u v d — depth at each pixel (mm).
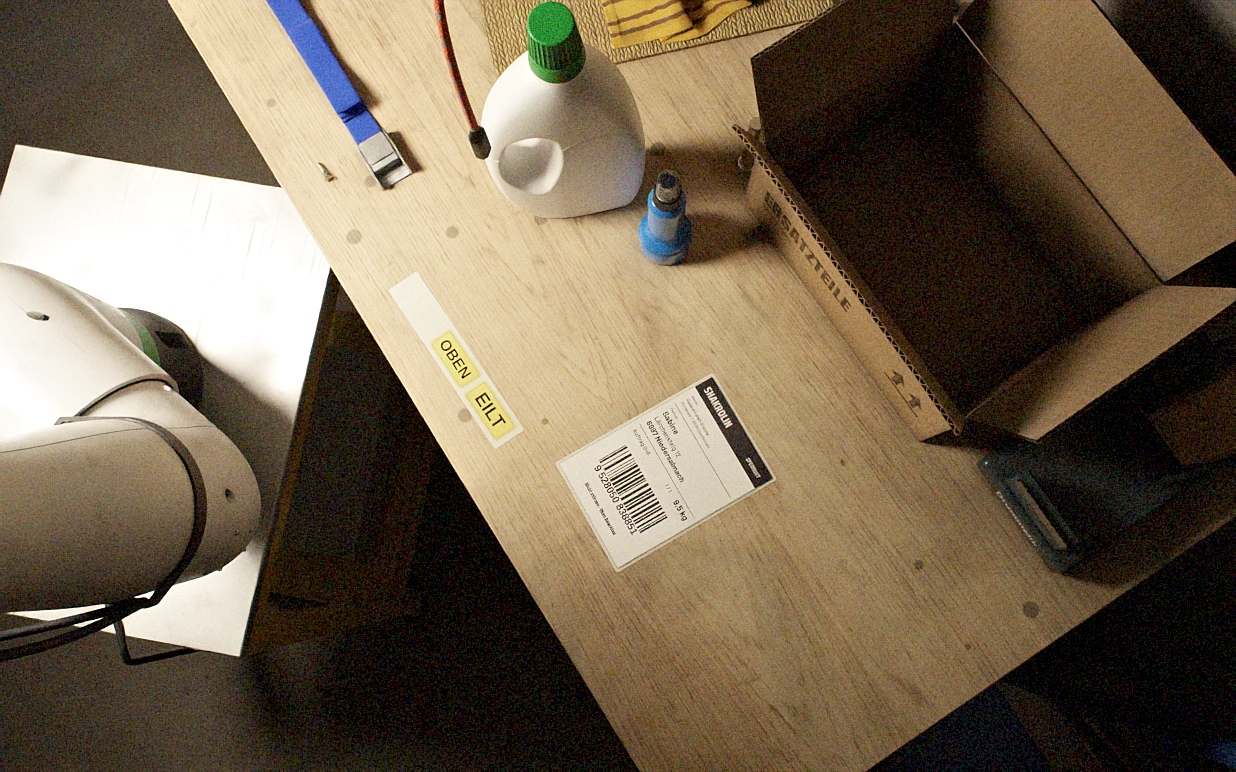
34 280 780
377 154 905
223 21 948
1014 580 848
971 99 846
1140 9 803
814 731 830
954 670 836
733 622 846
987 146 867
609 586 853
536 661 1715
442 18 567
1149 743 1676
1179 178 714
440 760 1690
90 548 605
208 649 938
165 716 1710
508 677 1711
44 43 1926
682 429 873
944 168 906
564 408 879
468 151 922
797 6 936
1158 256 753
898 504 861
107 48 1922
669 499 863
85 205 1015
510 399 882
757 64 713
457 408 881
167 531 667
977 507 859
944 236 896
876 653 840
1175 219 730
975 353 877
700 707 835
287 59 940
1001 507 859
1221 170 689
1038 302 884
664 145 919
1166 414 754
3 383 726
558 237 906
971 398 871
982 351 877
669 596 851
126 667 1725
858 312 806
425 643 1723
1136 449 837
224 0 951
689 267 899
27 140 1892
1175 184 718
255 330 990
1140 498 830
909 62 821
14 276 770
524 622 1726
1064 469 836
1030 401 711
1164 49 805
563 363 886
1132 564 849
